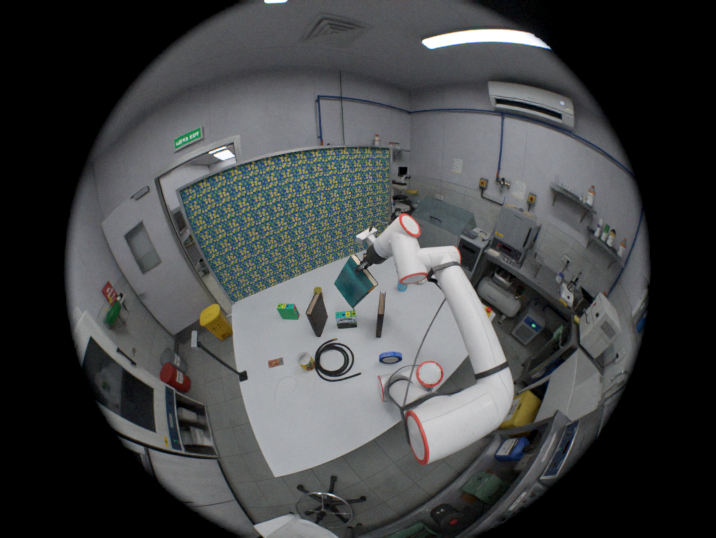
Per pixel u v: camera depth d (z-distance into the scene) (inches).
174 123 18.23
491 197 60.00
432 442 5.34
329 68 36.87
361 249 65.80
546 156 26.38
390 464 26.38
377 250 20.53
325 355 33.29
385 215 63.39
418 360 31.05
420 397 10.52
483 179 57.79
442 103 52.19
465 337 11.70
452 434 5.43
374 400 25.13
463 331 12.03
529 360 38.16
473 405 6.65
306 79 37.63
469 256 62.00
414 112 66.88
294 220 45.16
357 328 38.82
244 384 25.79
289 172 37.03
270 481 17.20
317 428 20.54
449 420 6.28
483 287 68.32
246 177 31.41
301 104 45.03
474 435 5.04
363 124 64.15
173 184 77.37
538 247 46.28
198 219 28.51
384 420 21.75
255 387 25.76
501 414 5.37
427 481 18.42
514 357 47.00
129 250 22.91
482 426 5.25
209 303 63.06
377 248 20.42
